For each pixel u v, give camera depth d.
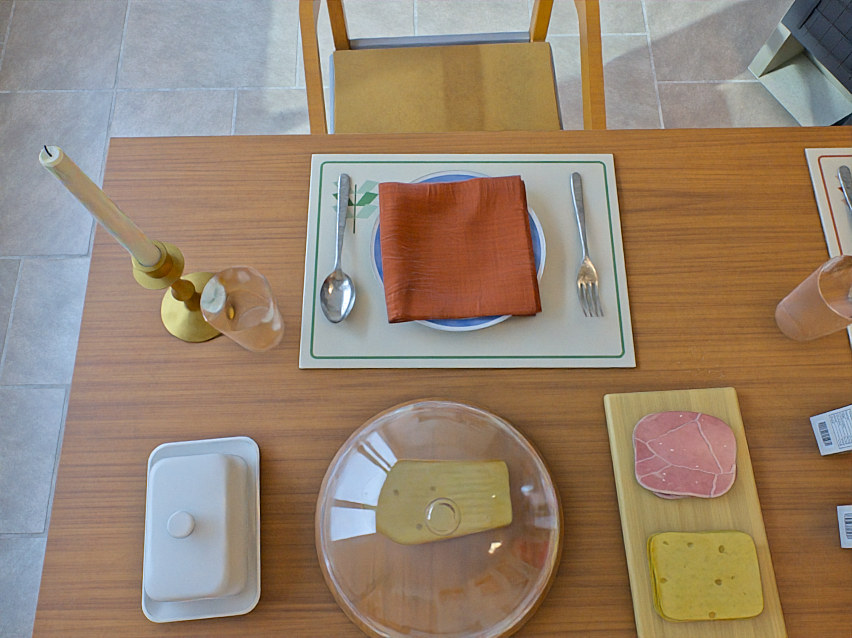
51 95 1.776
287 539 0.696
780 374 0.757
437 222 0.799
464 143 0.854
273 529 0.699
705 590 0.658
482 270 0.778
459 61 1.257
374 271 0.767
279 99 1.776
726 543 0.673
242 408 0.741
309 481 0.715
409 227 0.786
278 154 0.847
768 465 0.723
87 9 1.870
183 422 0.735
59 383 1.522
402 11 1.874
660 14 1.876
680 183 0.836
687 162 0.846
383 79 1.243
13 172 1.700
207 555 0.632
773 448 0.729
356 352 0.757
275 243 0.806
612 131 0.861
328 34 1.847
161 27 1.851
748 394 0.749
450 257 0.784
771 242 0.810
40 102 1.769
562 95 1.785
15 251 1.628
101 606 0.674
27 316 1.574
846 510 0.692
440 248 0.788
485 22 1.863
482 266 0.780
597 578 0.685
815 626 0.672
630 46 1.839
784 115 1.768
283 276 0.792
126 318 0.774
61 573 0.684
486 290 0.765
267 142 0.852
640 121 1.760
